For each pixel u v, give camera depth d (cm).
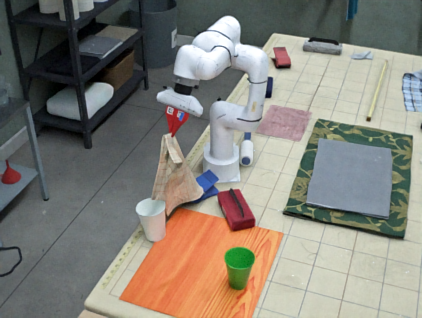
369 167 192.1
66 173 339.8
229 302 146.5
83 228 298.9
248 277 147.6
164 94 155.1
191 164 198.6
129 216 307.2
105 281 152.8
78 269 274.1
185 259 159.5
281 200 182.1
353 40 438.8
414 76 256.9
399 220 171.2
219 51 148.7
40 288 263.5
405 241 165.8
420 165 198.2
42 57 362.2
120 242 290.2
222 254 161.2
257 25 461.8
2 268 273.9
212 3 465.2
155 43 445.6
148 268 156.6
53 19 321.8
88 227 299.6
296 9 441.7
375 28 426.7
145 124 386.9
